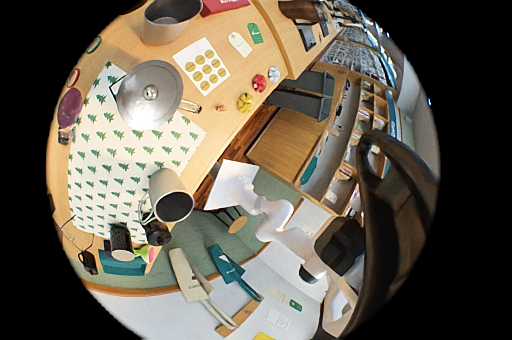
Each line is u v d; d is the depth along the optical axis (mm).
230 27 184
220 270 849
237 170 745
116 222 220
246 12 158
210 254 1030
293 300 762
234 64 272
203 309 390
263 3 128
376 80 1036
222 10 114
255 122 1730
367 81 1225
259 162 1627
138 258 297
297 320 426
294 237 467
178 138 287
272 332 282
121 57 80
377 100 1094
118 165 194
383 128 1066
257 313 502
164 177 258
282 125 1700
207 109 302
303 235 465
